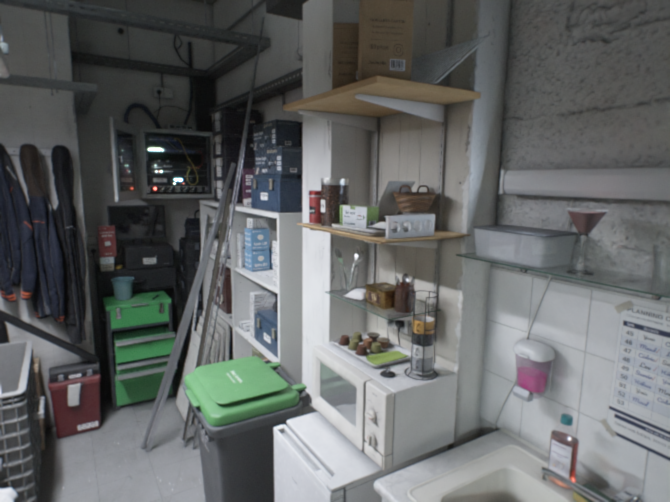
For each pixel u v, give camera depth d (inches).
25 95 114.12
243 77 138.16
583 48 53.29
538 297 60.12
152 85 151.83
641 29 47.97
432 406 61.49
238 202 125.83
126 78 147.55
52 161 115.09
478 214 63.68
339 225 63.34
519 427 64.28
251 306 111.81
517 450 61.55
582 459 56.56
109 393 143.94
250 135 124.96
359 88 53.28
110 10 99.62
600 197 50.43
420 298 72.20
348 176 79.10
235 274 118.51
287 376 89.78
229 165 123.00
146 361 131.52
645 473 50.45
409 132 71.54
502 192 60.77
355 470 59.28
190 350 140.06
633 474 51.48
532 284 60.83
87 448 118.39
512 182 59.29
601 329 53.32
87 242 148.55
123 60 141.94
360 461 61.18
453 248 65.27
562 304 57.28
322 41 76.22
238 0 136.95
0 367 105.92
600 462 54.63
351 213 63.62
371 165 80.85
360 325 85.30
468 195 62.13
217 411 73.64
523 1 59.54
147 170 141.80
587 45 52.84
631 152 49.68
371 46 53.84
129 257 145.85
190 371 136.17
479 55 59.36
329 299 80.82
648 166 48.38
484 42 59.47
